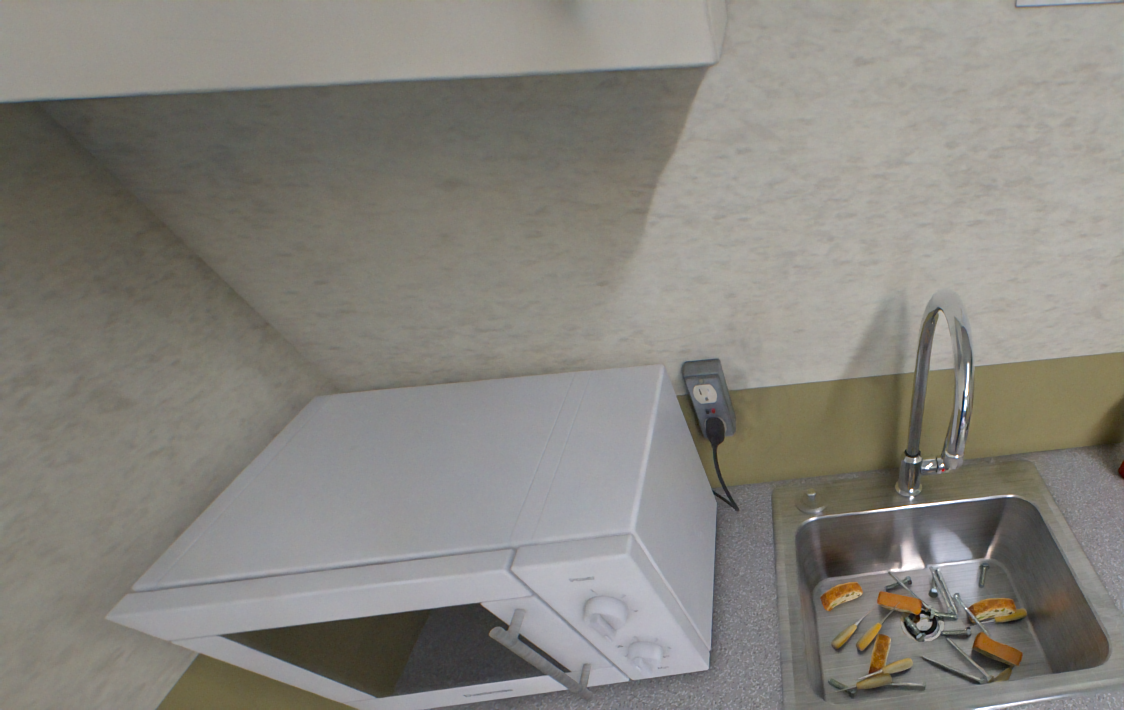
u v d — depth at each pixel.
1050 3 0.425
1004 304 0.649
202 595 0.388
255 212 0.466
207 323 0.486
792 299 0.604
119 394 0.417
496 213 0.492
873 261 0.581
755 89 0.445
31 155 0.385
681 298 0.585
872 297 0.617
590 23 0.214
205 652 0.433
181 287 0.469
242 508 0.448
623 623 0.458
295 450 0.500
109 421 0.408
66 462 0.382
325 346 0.573
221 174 0.441
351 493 0.457
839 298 0.612
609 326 0.600
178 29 0.200
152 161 0.428
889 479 0.851
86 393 0.397
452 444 0.500
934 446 0.845
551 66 0.223
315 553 0.411
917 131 0.486
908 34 0.430
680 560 0.551
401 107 0.422
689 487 0.636
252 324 0.527
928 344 0.602
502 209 0.490
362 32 0.207
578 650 0.526
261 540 0.422
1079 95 0.481
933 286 0.616
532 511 0.437
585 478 0.463
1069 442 0.885
